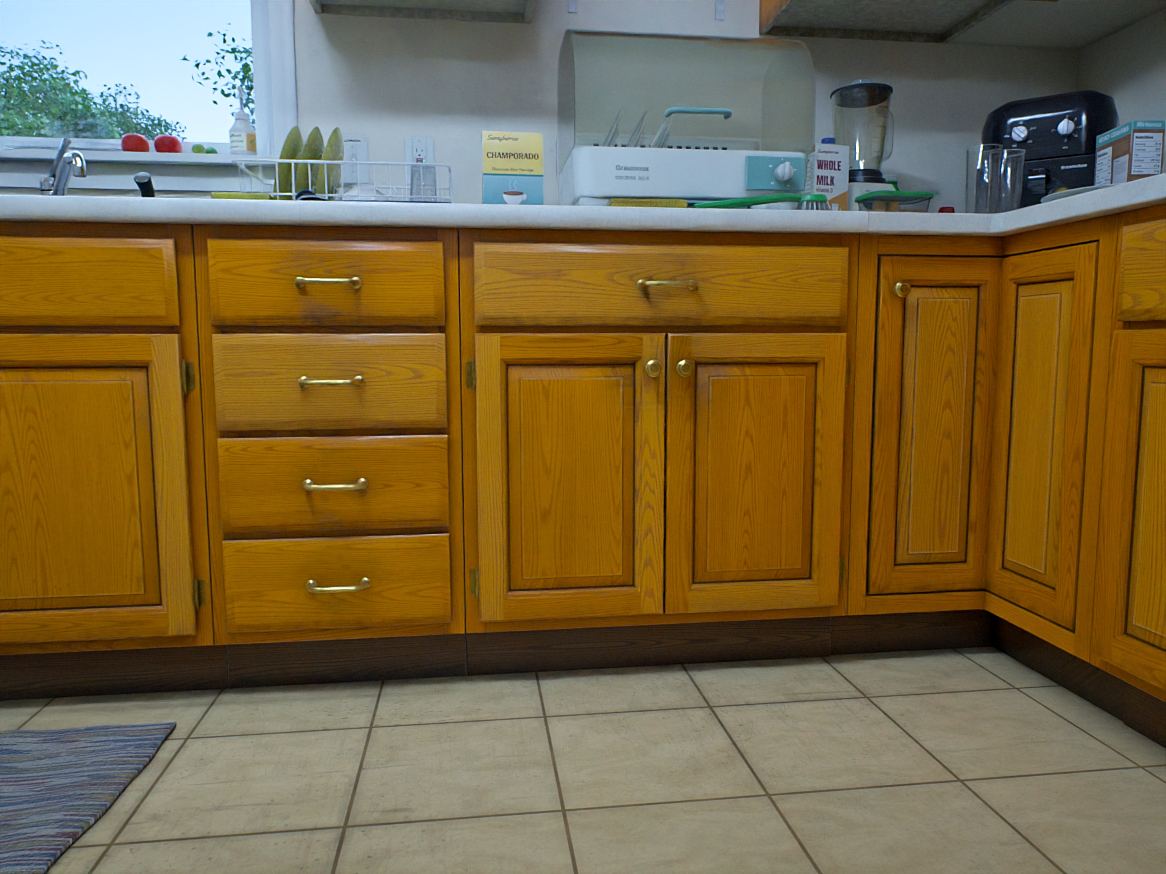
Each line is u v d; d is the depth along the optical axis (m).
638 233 1.558
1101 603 1.382
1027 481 1.593
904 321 1.657
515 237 1.529
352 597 1.541
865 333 1.637
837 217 1.568
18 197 1.385
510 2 2.000
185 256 1.459
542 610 1.590
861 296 1.628
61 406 1.441
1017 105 1.916
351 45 2.028
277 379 1.482
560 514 1.576
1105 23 2.084
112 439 1.458
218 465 1.492
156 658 1.596
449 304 1.527
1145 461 1.288
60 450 1.448
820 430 1.627
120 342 1.442
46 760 1.329
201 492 1.505
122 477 1.466
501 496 1.557
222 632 1.536
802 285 1.589
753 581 1.651
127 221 1.427
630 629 1.714
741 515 1.623
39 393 1.434
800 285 1.588
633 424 1.587
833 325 1.613
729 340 1.582
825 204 1.618
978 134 2.258
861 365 1.643
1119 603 1.347
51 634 1.478
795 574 1.659
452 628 1.592
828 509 1.644
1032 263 1.567
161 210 1.414
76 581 1.475
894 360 1.651
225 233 1.464
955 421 1.683
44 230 1.425
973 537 1.717
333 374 1.494
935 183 2.257
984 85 2.246
